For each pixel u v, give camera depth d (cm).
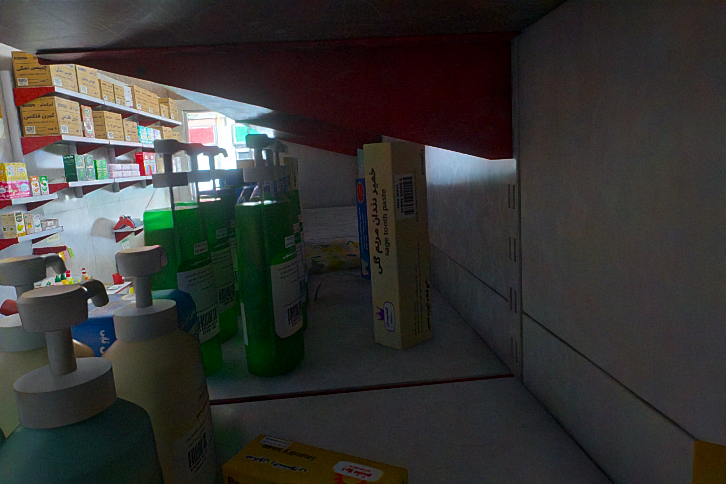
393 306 58.3
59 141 410.1
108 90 490.7
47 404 18.8
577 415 38.4
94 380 19.7
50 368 20.1
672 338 27.0
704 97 23.6
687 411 26.3
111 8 30.4
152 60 43.2
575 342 37.9
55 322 19.1
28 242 389.6
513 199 47.8
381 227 57.8
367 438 40.6
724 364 23.5
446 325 66.2
